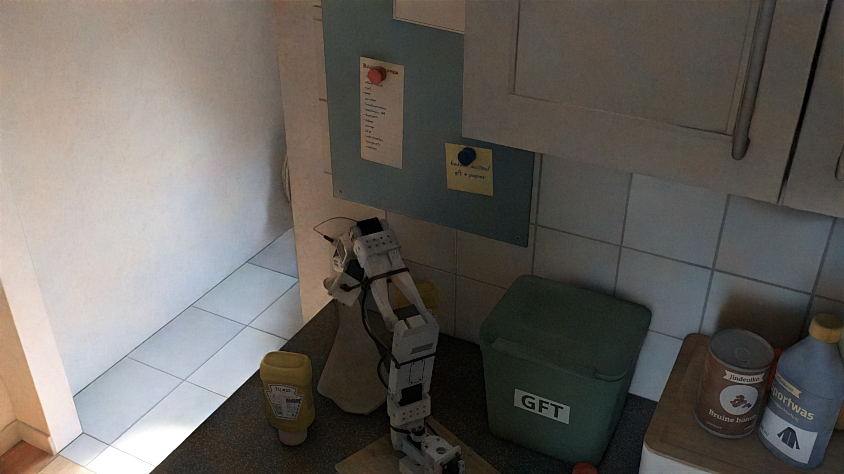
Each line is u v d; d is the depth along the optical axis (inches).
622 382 42.17
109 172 99.98
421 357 41.78
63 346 100.07
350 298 43.92
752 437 39.46
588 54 28.99
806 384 35.61
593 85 29.44
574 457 45.91
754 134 27.55
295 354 45.88
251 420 49.53
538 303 46.59
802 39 25.48
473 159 48.30
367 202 53.99
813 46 25.42
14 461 94.19
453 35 45.39
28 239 91.62
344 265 46.21
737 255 43.79
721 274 44.75
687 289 46.16
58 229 95.08
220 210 121.06
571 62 29.43
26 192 89.87
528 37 29.76
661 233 45.31
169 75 105.05
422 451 43.26
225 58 113.85
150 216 108.23
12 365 90.18
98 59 94.27
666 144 29.18
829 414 35.71
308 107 53.36
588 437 44.51
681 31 27.12
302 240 59.34
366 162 52.46
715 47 26.84
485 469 45.73
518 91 30.95
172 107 106.95
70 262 97.89
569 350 42.83
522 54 30.18
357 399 50.89
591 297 46.81
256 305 120.16
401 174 51.59
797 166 27.36
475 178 49.10
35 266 93.39
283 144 131.25
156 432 98.27
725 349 38.57
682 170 29.35
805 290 42.89
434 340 41.37
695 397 41.87
